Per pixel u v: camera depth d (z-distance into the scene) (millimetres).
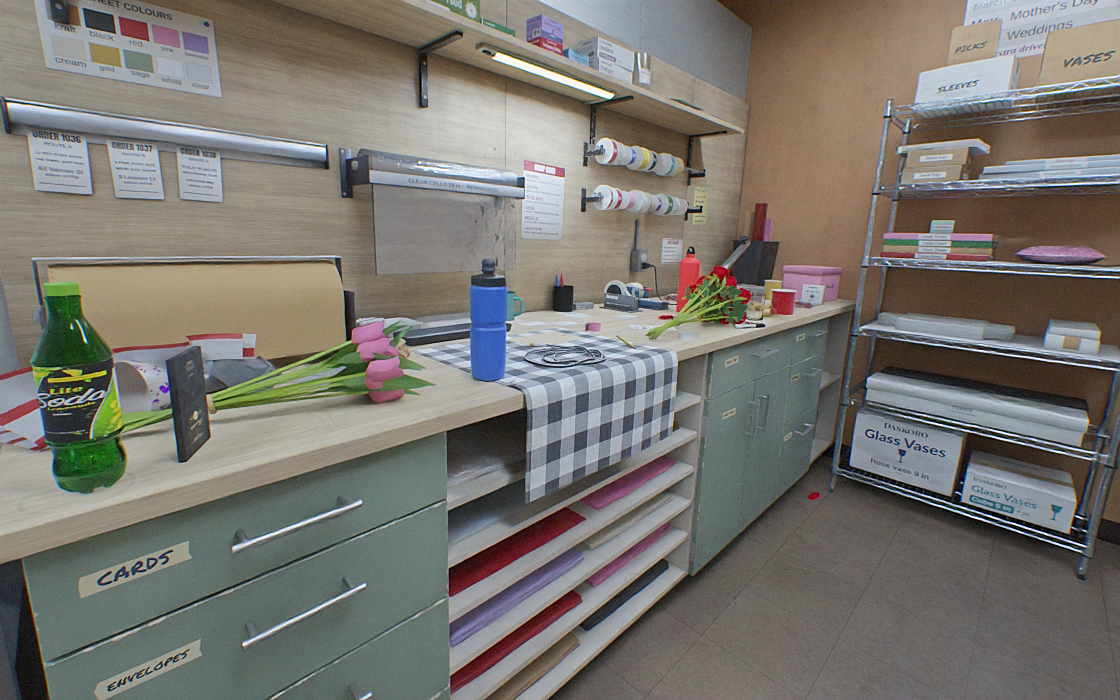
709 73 2604
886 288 2537
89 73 961
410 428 762
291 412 790
